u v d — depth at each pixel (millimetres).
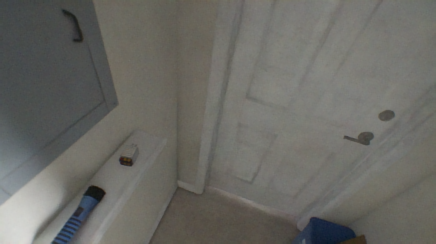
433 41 682
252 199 1662
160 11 672
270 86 966
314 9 720
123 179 603
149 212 1219
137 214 1038
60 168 473
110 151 645
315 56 820
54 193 478
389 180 1008
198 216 1541
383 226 1081
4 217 382
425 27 663
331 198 1228
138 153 665
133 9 545
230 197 1692
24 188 402
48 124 403
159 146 697
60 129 435
